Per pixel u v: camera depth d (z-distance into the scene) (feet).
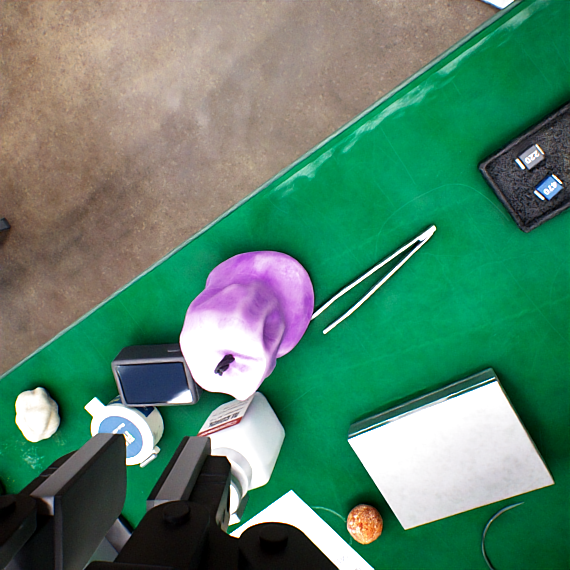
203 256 1.367
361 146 1.184
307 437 1.471
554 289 1.184
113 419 1.495
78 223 4.273
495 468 1.277
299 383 1.421
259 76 3.563
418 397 1.344
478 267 1.209
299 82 3.514
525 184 1.117
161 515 0.294
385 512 1.490
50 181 4.210
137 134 3.906
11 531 0.275
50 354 1.597
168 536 0.273
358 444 1.348
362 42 3.345
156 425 1.527
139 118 3.862
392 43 3.306
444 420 1.268
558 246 1.153
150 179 3.997
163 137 3.865
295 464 1.511
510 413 1.222
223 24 3.511
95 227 4.247
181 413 1.550
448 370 1.307
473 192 1.159
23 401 1.592
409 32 3.264
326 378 1.396
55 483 0.337
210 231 1.340
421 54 3.287
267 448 1.318
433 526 1.466
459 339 1.275
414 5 3.210
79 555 0.350
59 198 4.240
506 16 1.039
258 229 1.307
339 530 1.549
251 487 1.275
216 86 3.653
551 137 1.077
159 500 0.318
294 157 3.683
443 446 1.291
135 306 1.467
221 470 0.391
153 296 1.443
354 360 1.360
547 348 1.231
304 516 1.562
